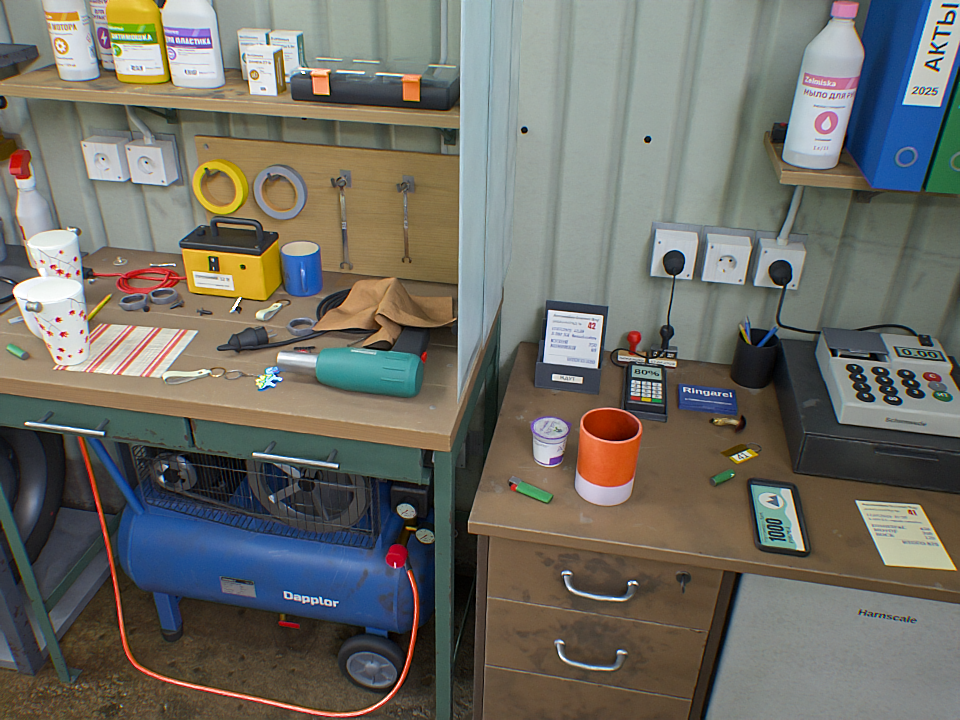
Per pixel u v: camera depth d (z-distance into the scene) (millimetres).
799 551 1270
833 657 1408
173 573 1860
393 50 1568
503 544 1377
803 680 1448
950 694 1401
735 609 1399
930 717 1437
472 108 1406
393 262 1776
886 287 1623
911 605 1320
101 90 1460
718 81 1489
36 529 2159
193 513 1827
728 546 1294
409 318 1508
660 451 1499
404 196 1663
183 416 1398
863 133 1326
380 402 1386
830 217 1574
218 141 1708
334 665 1984
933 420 1386
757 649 1431
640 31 1471
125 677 1943
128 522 1877
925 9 1119
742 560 1269
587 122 1569
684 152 1569
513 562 1394
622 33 1484
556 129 1598
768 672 1454
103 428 1476
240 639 2043
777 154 1385
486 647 1514
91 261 1838
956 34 1127
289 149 1688
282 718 1858
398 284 1574
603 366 1748
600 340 1642
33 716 1850
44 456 2156
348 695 1913
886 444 1386
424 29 1538
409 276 1786
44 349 1510
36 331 1502
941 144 1201
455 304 1696
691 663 1437
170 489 1750
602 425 1396
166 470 1720
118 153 1731
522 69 1542
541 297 1783
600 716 1553
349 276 1799
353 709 1882
